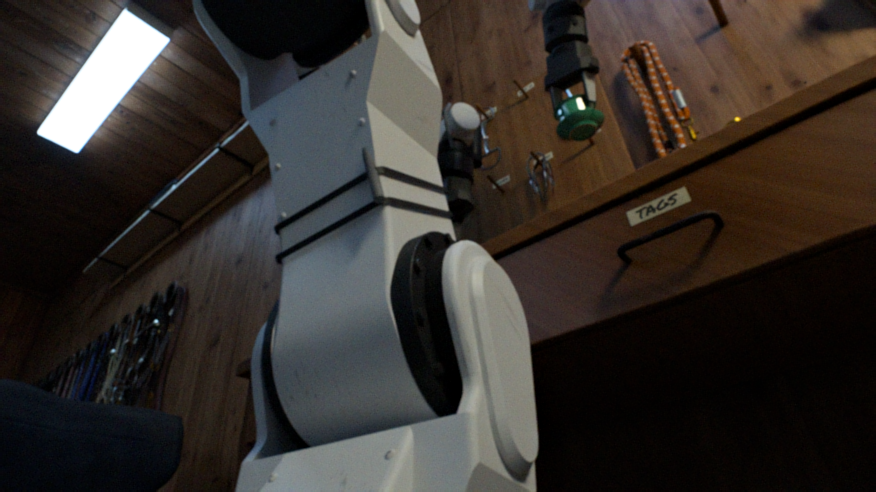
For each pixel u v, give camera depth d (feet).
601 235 2.206
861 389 2.505
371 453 0.931
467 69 5.992
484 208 4.707
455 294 1.029
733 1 3.970
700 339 2.214
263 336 1.287
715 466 2.763
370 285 1.087
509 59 5.544
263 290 6.929
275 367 1.144
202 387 6.886
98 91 9.448
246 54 1.569
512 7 5.936
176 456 5.194
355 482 0.875
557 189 4.239
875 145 1.667
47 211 12.570
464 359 0.986
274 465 1.078
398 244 1.146
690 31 4.125
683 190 2.048
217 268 8.232
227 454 5.832
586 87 3.276
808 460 2.518
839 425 2.499
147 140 10.893
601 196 2.261
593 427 3.293
